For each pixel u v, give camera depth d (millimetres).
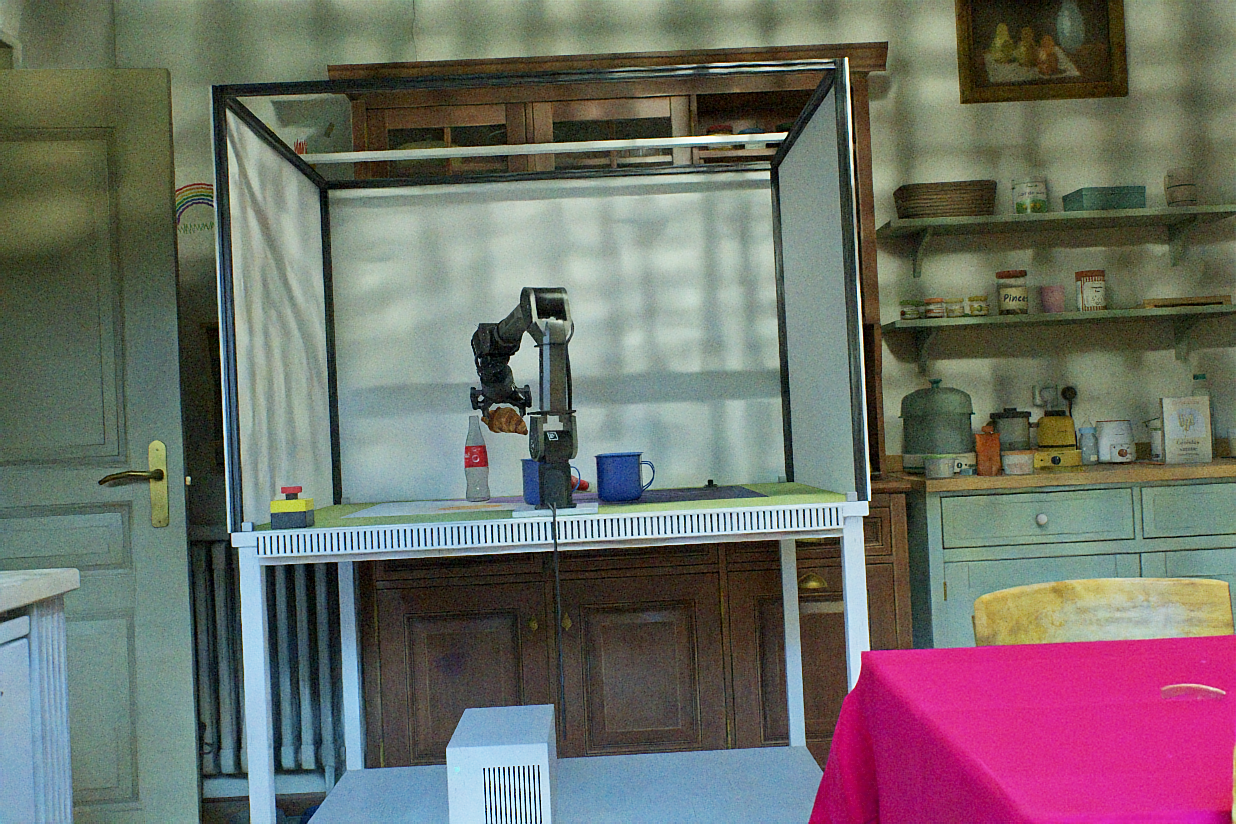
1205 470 3279
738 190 3263
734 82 3557
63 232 2997
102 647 2985
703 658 3339
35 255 2988
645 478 3245
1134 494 3294
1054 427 3653
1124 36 3876
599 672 3339
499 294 3247
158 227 3024
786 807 2682
